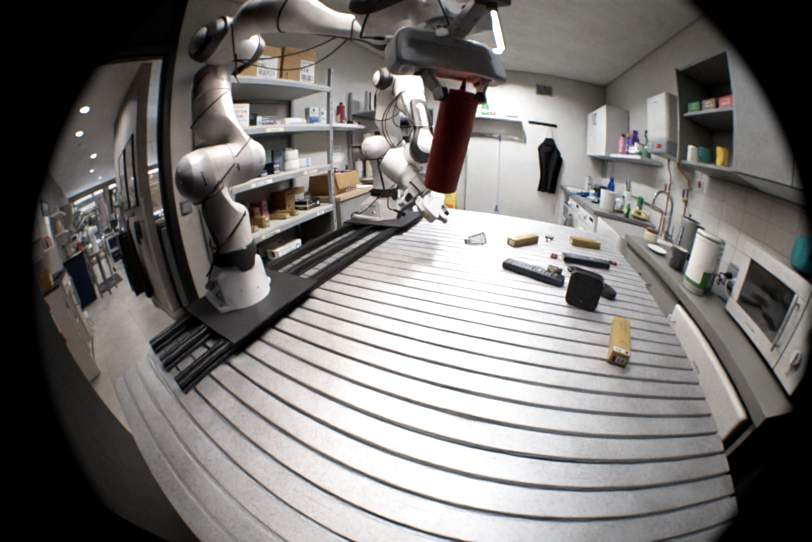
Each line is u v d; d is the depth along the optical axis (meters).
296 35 1.321
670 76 0.888
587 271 0.613
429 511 0.238
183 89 0.754
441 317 0.611
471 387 0.428
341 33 0.357
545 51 1.898
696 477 0.161
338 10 1.236
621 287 0.743
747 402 0.204
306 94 1.509
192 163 0.345
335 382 0.430
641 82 1.382
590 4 0.775
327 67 1.828
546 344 0.518
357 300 0.670
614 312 0.612
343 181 1.998
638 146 1.528
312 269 0.832
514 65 2.587
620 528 0.157
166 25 0.376
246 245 0.534
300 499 0.233
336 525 0.209
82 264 1.582
